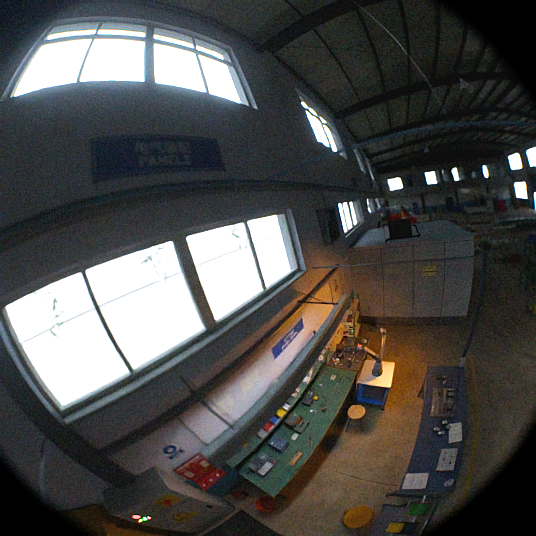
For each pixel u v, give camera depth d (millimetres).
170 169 1356
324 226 3297
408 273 3630
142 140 1148
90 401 763
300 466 1249
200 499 743
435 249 2994
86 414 635
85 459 398
